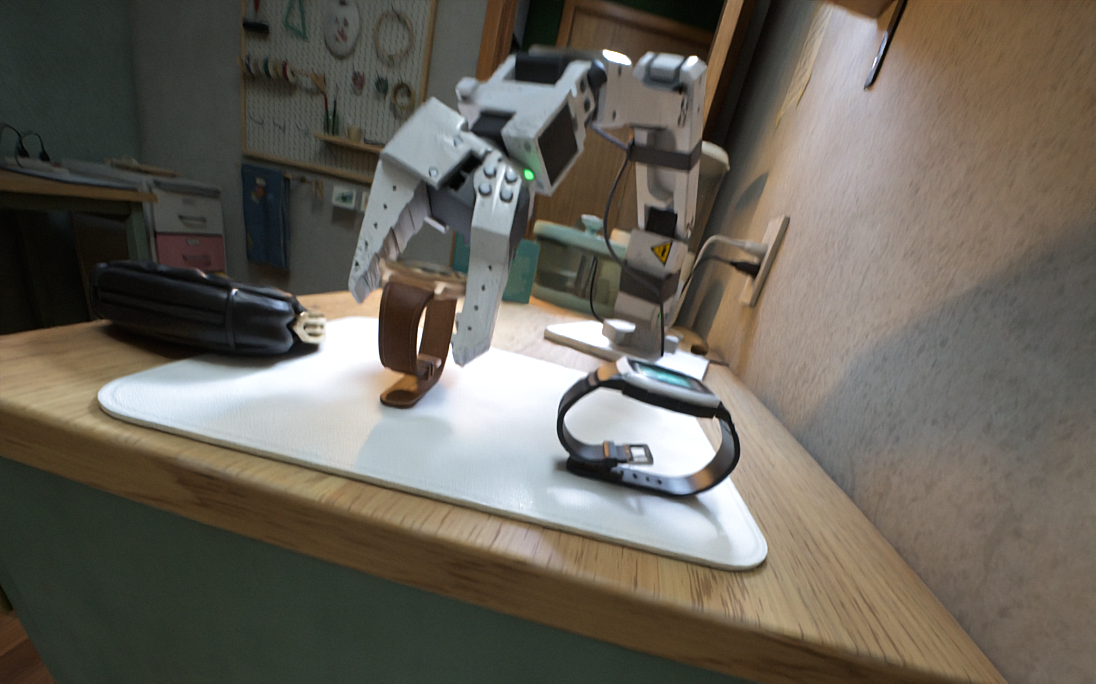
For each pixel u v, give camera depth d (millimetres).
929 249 261
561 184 2579
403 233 206
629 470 200
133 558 167
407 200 193
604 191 2574
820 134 524
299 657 183
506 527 147
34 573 181
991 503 178
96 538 164
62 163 1426
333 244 1934
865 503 264
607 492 181
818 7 690
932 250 258
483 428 203
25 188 1030
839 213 411
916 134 304
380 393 207
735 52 1454
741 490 233
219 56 1596
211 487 134
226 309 176
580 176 2548
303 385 192
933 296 248
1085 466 143
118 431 133
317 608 167
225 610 175
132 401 144
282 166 1790
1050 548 148
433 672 177
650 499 186
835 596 165
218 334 180
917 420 237
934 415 225
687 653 146
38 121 1393
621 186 2552
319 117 1670
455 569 139
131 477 136
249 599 169
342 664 182
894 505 238
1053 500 152
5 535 171
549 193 216
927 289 255
